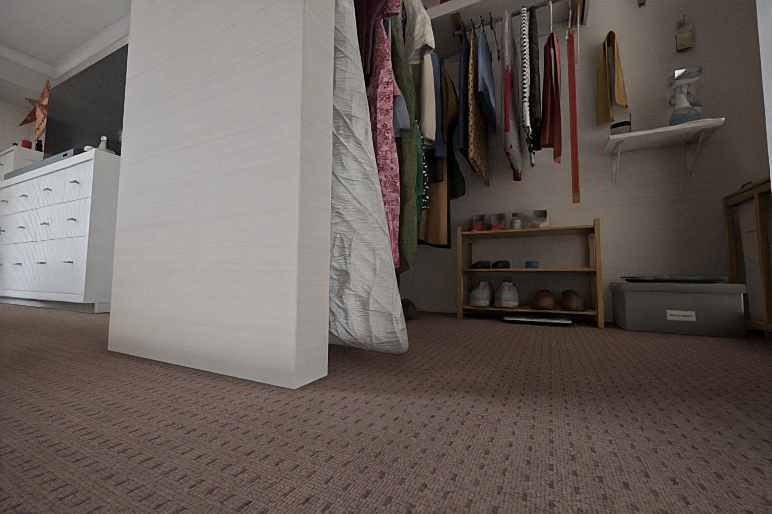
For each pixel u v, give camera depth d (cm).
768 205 125.7
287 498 32.5
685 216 157.8
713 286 128.3
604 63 174.6
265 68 74.0
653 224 163.2
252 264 71.6
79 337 115.5
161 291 86.3
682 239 157.7
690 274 155.5
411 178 123.9
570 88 156.1
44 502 31.7
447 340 115.0
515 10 179.4
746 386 67.7
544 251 184.6
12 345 101.7
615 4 177.2
